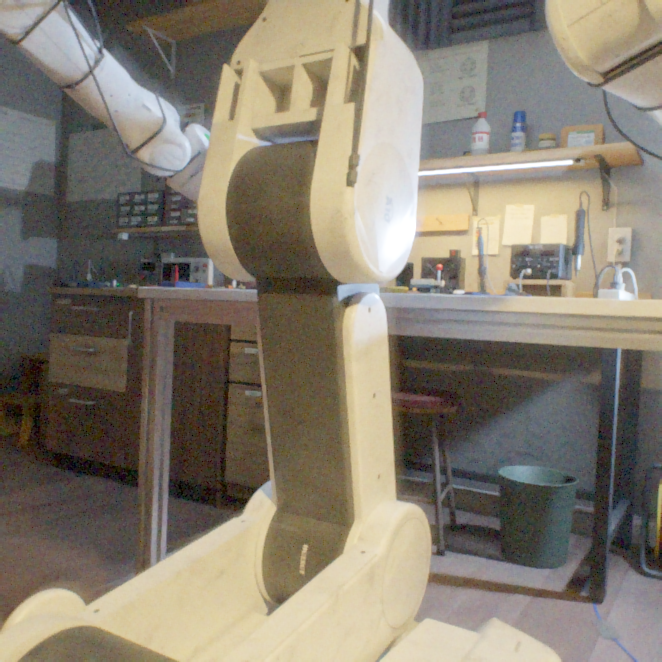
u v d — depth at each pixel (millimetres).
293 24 718
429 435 2647
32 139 3678
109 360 2729
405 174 720
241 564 777
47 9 808
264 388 787
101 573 1817
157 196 3050
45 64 855
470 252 2558
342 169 631
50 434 2928
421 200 2664
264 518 808
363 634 691
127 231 3137
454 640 751
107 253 3624
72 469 2925
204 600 724
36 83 3681
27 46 824
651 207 2231
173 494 2609
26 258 3687
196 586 712
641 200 2246
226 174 707
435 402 2082
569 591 1837
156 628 665
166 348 1363
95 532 2139
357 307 714
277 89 768
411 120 726
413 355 2682
